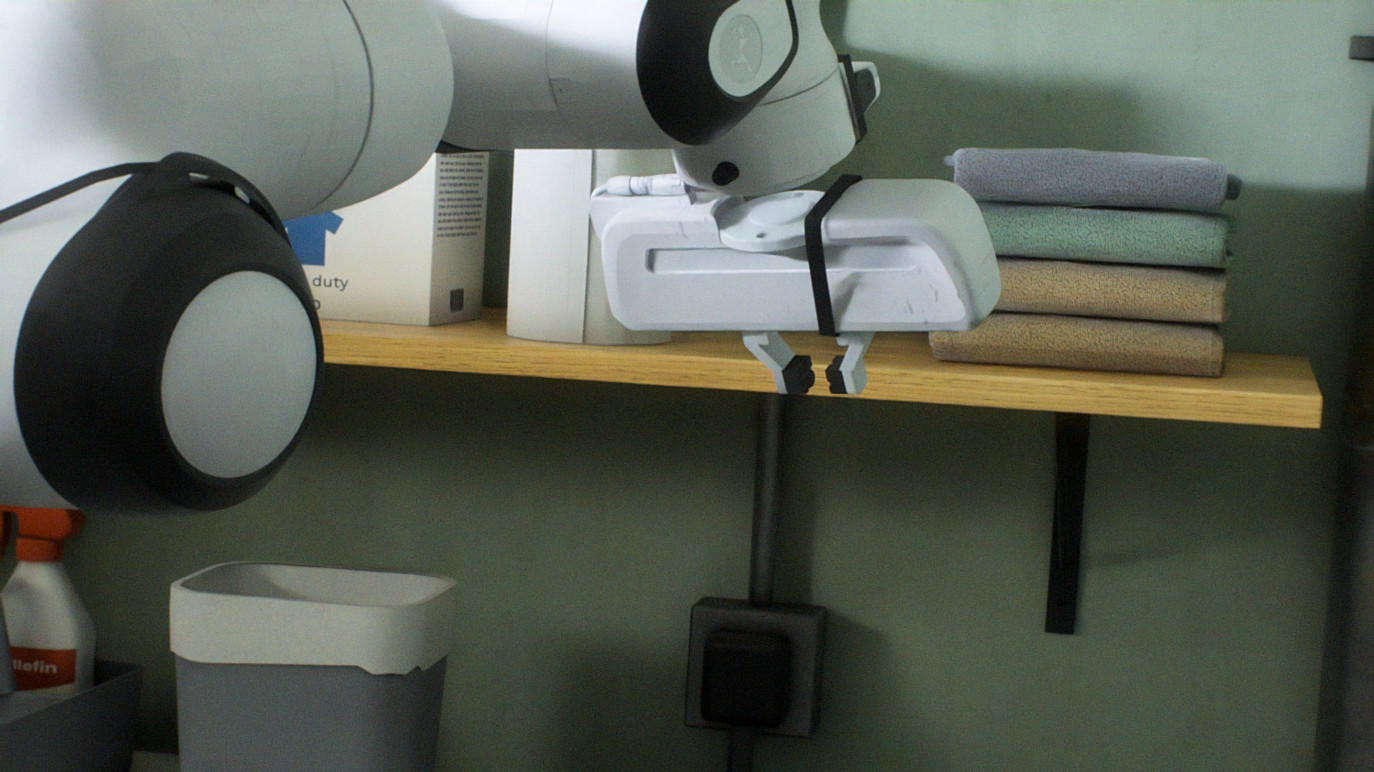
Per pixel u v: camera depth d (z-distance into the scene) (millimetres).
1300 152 1957
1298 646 2001
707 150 1129
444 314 1889
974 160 1725
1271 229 1968
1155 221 1713
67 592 1958
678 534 2100
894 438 2052
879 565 2067
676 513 2099
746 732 2025
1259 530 1997
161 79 740
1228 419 1637
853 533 2068
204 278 681
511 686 2148
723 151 1125
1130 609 2026
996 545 2044
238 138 765
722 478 2087
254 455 705
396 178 856
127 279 672
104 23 736
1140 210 1749
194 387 677
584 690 2134
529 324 1781
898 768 2083
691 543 2099
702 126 1032
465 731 2161
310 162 800
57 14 738
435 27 851
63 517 1941
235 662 1824
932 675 2068
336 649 1808
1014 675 2053
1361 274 1884
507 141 1076
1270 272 1972
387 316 1870
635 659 2121
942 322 1166
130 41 737
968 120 2009
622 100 1018
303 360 714
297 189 807
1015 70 1996
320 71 789
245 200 784
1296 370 1826
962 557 2051
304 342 716
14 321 678
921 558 2058
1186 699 2025
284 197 807
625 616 2119
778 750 2103
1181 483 2006
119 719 1976
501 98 1048
